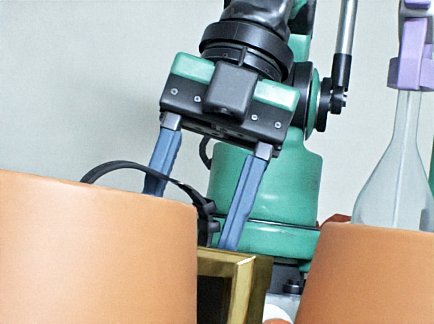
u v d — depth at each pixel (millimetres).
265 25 610
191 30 1385
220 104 579
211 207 579
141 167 567
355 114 1456
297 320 224
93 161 1342
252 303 439
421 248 198
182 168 1378
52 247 218
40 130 1322
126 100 1356
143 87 1364
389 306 198
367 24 1464
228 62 600
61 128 1330
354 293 205
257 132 594
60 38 1332
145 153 1363
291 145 813
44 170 1322
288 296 798
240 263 437
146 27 1366
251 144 621
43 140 1323
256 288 440
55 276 217
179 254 239
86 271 219
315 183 828
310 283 223
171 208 237
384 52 1471
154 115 1367
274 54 602
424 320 194
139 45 1363
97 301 219
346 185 1450
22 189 219
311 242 810
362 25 1461
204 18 1391
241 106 579
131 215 227
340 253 213
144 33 1365
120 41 1355
